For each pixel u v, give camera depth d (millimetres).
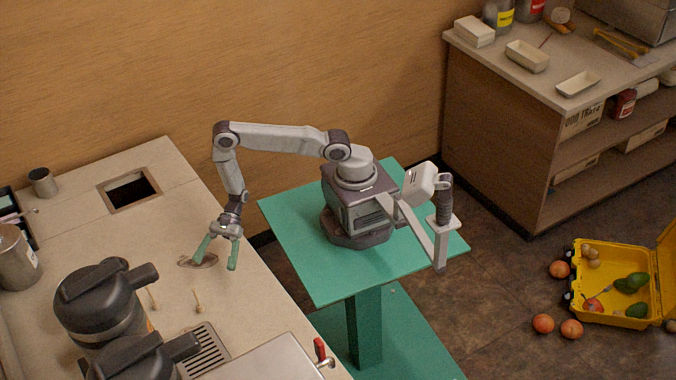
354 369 2684
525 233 3123
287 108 2752
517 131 2803
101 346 1400
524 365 2670
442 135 3420
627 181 3231
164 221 2158
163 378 1233
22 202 2261
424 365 2680
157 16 2203
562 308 2858
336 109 2904
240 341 1810
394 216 1835
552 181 3219
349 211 1911
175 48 2311
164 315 1887
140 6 2151
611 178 3252
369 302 2365
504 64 2703
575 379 2614
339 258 2021
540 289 2937
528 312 2853
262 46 2496
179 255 2048
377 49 2812
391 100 3054
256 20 2412
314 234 2099
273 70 2593
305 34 2566
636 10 2709
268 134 1791
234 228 1912
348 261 2011
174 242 2089
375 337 2547
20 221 2147
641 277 2789
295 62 2625
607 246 2977
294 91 2715
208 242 1934
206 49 2378
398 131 3217
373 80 2914
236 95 2574
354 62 2789
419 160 3449
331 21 2593
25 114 2173
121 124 2385
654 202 3281
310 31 2570
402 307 2891
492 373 2652
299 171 3025
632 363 2651
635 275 2796
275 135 1795
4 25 1968
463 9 2934
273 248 3197
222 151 1818
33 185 2228
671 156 3343
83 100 2250
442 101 3251
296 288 3014
